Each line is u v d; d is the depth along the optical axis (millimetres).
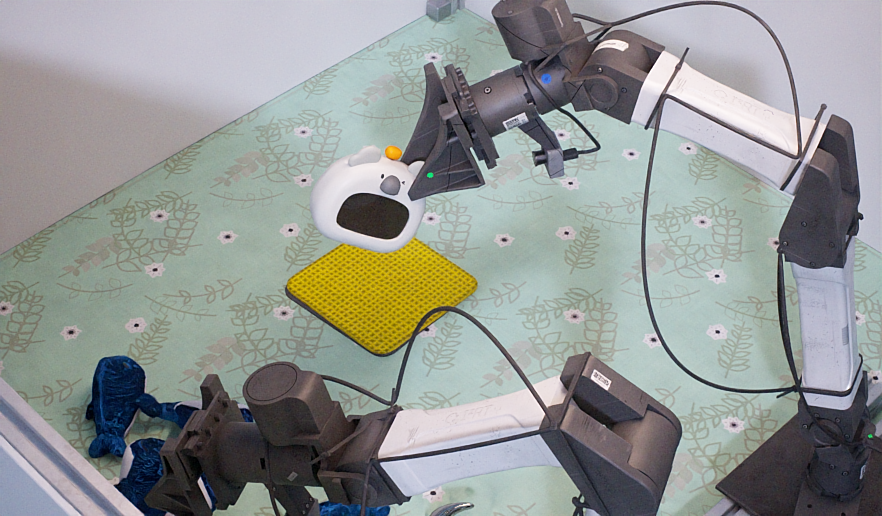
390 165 1743
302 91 2523
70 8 2130
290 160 2403
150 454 1662
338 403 1555
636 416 1428
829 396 1780
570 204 2335
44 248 2264
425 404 2060
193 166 2393
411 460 1490
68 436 2015
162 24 2265
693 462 1991
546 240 2280
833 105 2202
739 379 2091
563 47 1663
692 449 2006
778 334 2149
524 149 2423
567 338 2144
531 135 1752
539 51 1679
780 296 1714
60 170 2260
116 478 1967
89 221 2305
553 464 1425
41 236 2282
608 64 1644
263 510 1935
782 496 1891
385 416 1543
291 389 1516
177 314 2172
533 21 1666
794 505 1881
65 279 2219
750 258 2256
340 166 1735
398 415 1533
